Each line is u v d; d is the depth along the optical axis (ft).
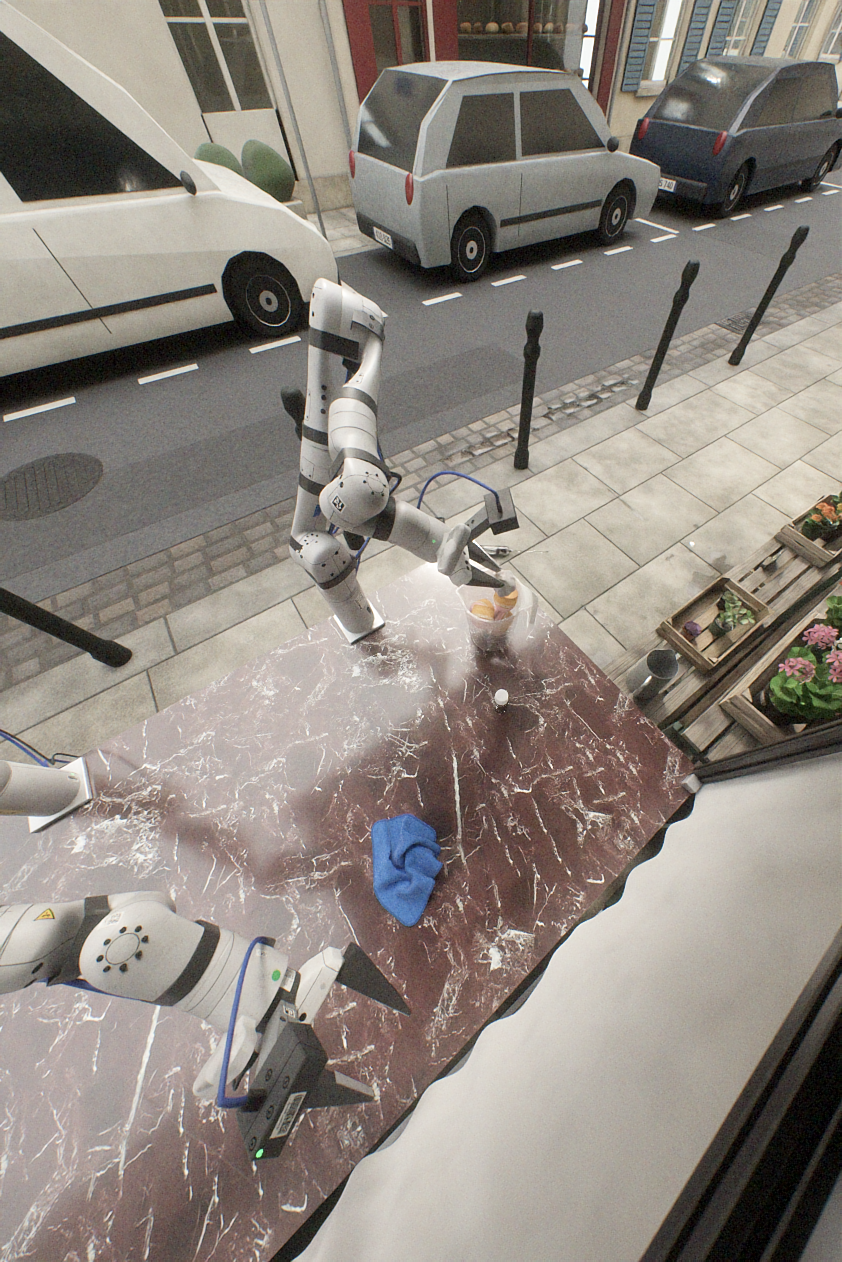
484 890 2.424
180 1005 1.306
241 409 10.194
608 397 10.747
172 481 8.627
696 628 4.898
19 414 9.935
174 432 9.614
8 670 6.171
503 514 1.946
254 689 3.115
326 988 1.518
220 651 6.375
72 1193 1.790
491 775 2.788
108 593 6.979
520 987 4.230
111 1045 2.045
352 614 3.104
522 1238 0.964
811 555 5.802
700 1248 0.562
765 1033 0.937
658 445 9.549
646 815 2.661
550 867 2.493
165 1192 1.795
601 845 2.562
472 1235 1.080
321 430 2.109
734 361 11.679
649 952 1.606
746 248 17.681
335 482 1.671
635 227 19.209
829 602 3.153
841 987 0.721
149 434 9.557
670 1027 1.158
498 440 9.596
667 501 8.462
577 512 8.240
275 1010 1.405
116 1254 1.704
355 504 1.643
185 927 1.351
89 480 8.602
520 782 2.765
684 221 19.863
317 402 2.037
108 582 7.104
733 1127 0.661
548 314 13.603
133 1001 2.136
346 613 3.067
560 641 3.386
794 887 1.264
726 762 2.364
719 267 16.327
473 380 11.123
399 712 3.028
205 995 1.320
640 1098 1.041
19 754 5.467
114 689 6.001
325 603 6.910
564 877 2.465
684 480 8.847
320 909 2.363
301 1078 1.104
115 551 7.517
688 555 7.627
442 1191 1.341
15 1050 2.031
